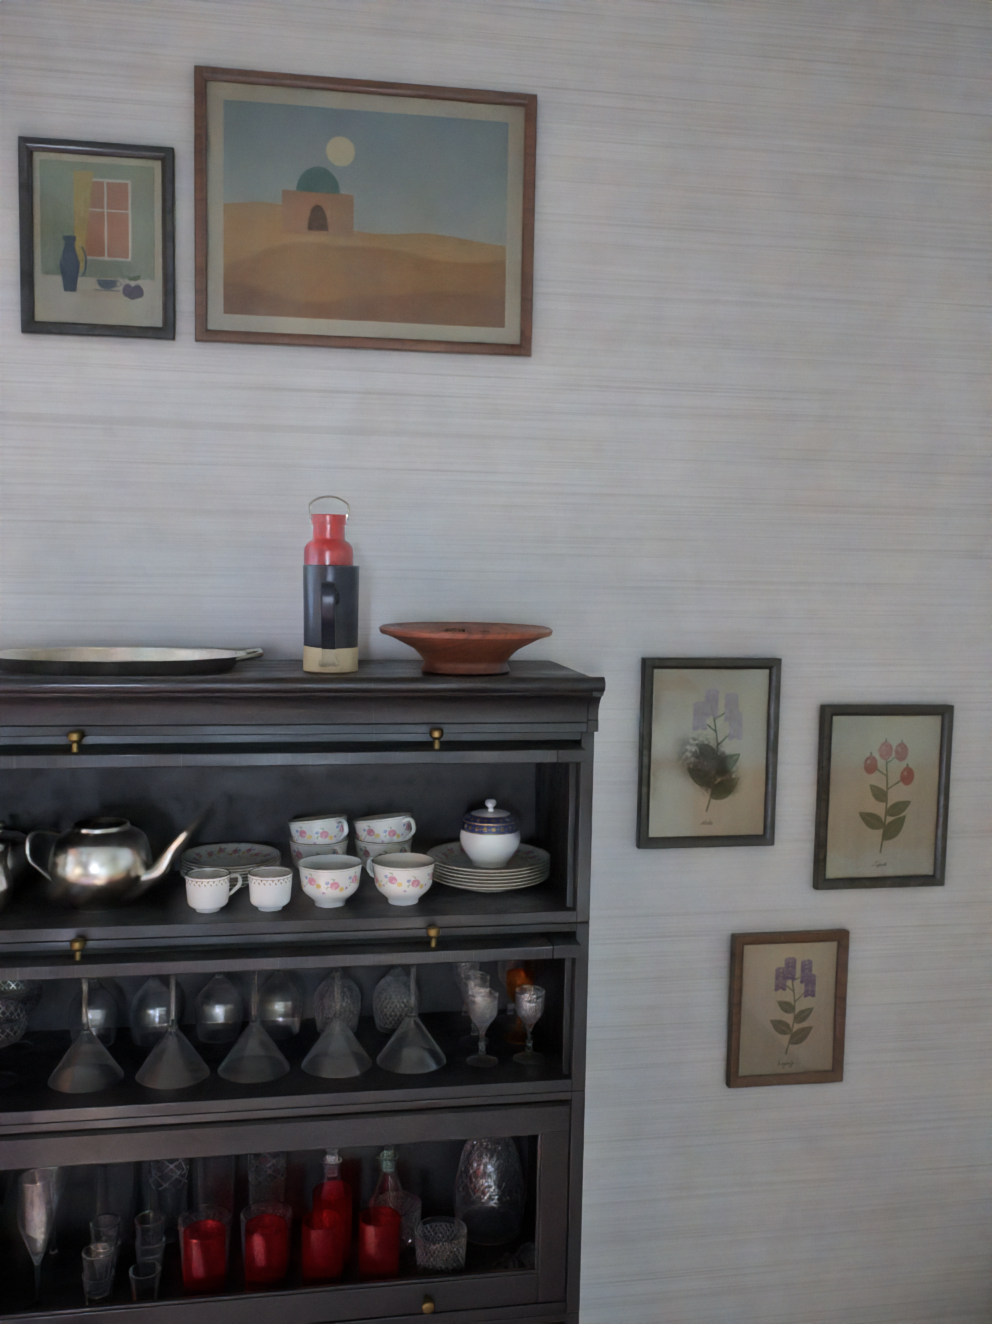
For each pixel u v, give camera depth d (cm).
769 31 201.2
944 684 217.2
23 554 188.4
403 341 193.9
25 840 176.4
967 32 207.1
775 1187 220.4
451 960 170.2
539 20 194.7
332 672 174.7
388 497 197.3
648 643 207.1
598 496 203.3
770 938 213.8
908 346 210.4
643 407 203.3
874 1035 221.1
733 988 213.6
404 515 198.0
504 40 194.0
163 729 164.4
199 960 164.2
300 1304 175.4
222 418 191.7
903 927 220.1
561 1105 179.7
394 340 193.7
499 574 201.6
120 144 183.8
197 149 185.8
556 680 170.2
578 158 197.7
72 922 167.4
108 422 188.8
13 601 188.8
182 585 193.0
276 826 197.4
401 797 200.5
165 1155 170.1
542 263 198.2
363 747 168.8
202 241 187.2
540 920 176.4
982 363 213.0
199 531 192.7
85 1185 197.2
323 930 171.1
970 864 221.3
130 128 185.6
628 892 210.5
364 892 184.7
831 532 211.0
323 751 165.0
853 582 212.5
